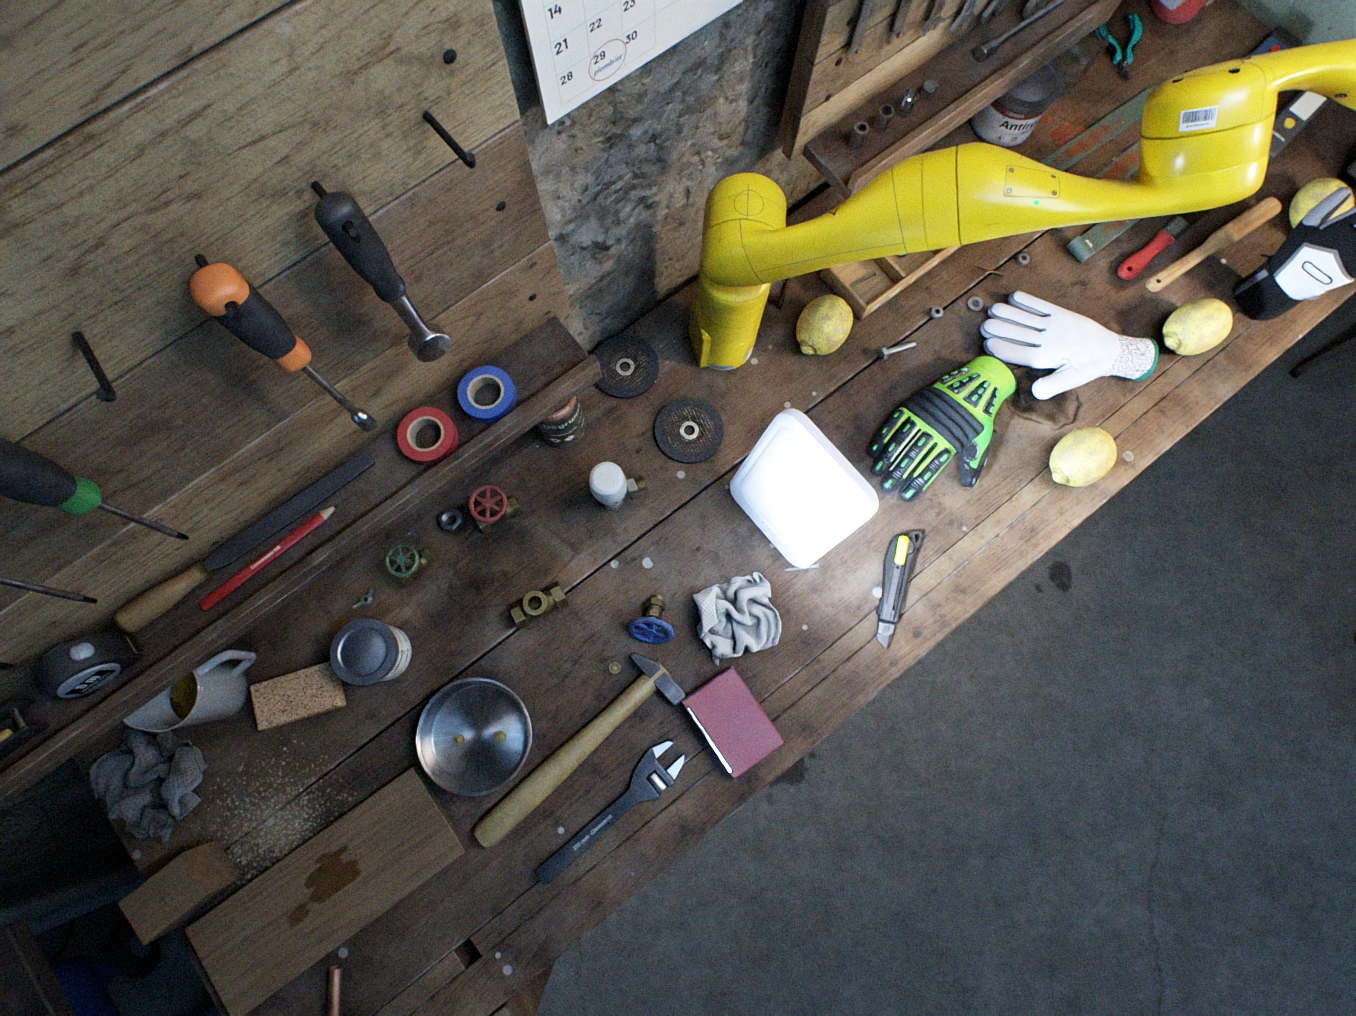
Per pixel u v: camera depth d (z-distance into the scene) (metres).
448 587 1.001
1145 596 1.880
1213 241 1.079
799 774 1.784
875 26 0.765
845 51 0.766
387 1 0.409
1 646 0.664
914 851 1.745
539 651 0.982
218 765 0.949
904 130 0.883
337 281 0.563
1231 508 1.932
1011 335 1.058
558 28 0.541
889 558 0.996
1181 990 1.680
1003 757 1.793
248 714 0.963
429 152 0.518
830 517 0.860
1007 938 1.704
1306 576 1.893
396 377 0.725
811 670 0.978
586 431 1.050
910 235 0.699
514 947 0.903
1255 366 1.075
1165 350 1.080
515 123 0.551
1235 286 1.103
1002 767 1.788
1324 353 1.935
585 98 0.618
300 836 0.930
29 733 0.711
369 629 0.916
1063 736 1.804
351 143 0.470
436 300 0.665
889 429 1.022
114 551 0.658
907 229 0.695
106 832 1.488
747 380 1.068
